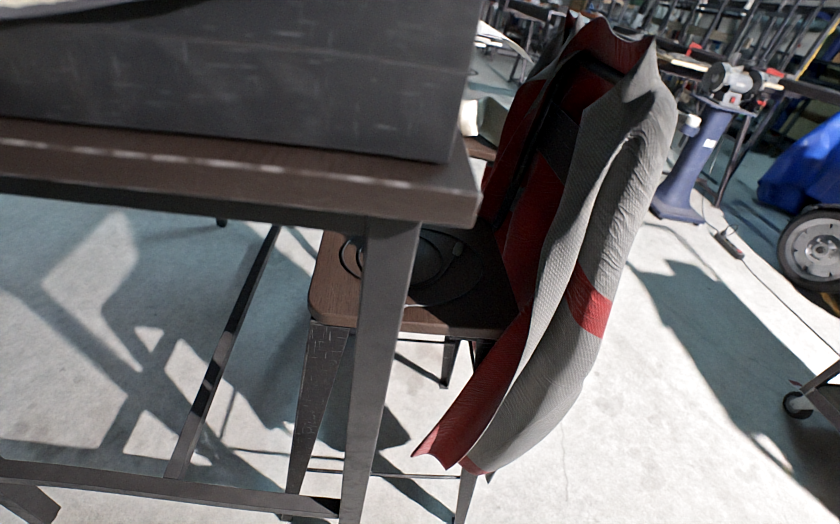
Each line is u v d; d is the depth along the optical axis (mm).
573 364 508
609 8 5263
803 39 4850
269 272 1557
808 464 1185
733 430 1255
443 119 252
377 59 230
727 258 2231
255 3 209
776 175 2905
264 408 1105
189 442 736
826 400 1192
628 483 1067
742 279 2066
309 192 250
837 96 2121
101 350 1148
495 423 649
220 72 232
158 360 1162
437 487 1002
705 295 1883
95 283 1357
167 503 861
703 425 1257
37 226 1546
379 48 226
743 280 2059
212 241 1651
